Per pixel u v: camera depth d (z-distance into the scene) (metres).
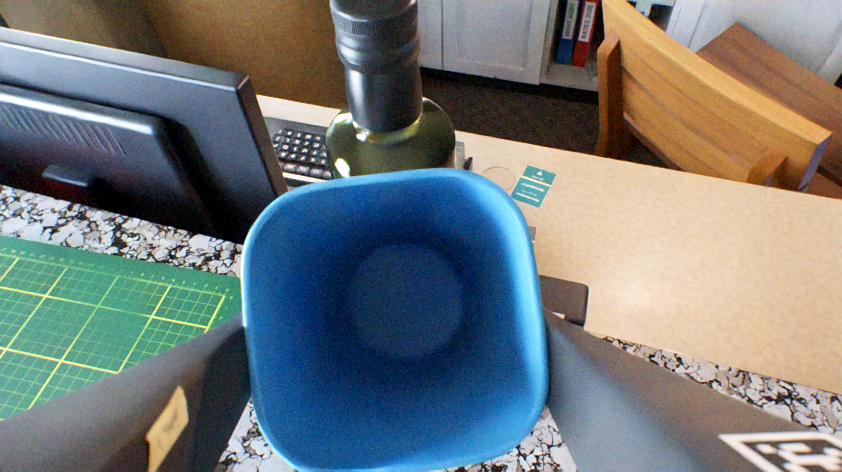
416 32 0.218
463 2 1.987
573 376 0.106
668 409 0.079
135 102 0.551
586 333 0.117
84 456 0.065
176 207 0.640
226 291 0.475
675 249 0.862
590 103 2.229
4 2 1.432
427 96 2.307
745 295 0.808
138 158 0.586
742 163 1.263
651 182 0.949
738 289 0.814
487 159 0.999
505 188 0.955
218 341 0.109
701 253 0.855
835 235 0.865
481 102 2.269
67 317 0.466
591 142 2.099
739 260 0.845
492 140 1.029
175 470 0.084
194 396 0.092
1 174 0.726
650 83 1.372
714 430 0.073
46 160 0.656
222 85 0.493
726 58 1.697
